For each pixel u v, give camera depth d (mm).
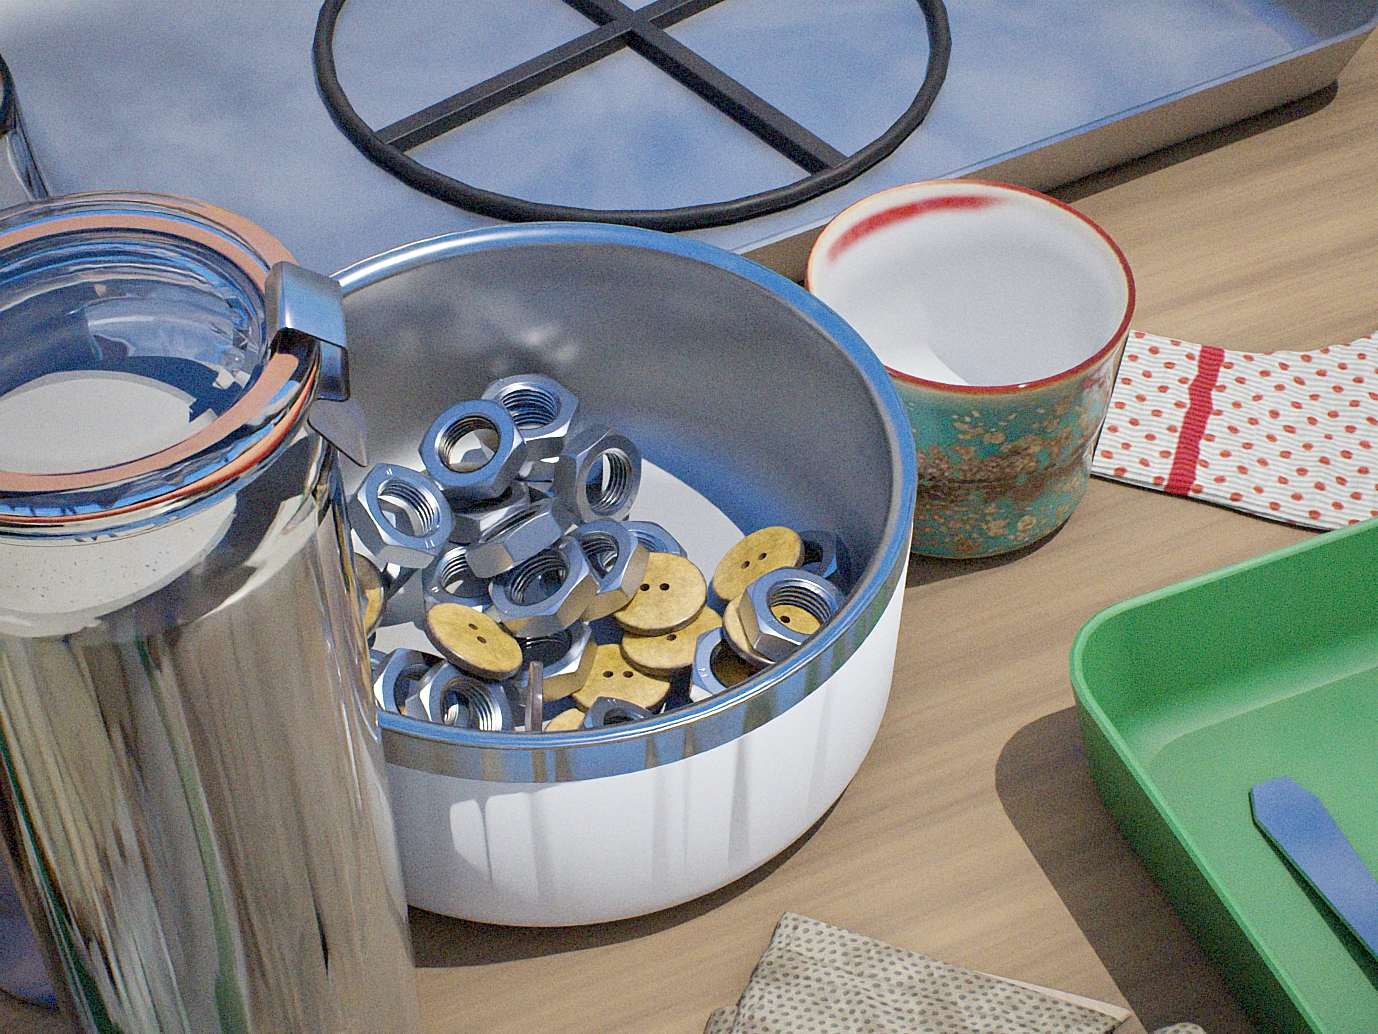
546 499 549
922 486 559
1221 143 706
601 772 456
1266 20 745
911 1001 485
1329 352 633
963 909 509
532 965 499
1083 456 573
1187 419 615
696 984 495
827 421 550
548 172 690
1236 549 586
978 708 549
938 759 538
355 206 679
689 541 575
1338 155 701
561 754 450
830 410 547
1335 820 521
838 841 522
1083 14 748
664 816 472
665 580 546
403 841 480
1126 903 510
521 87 715
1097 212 682
